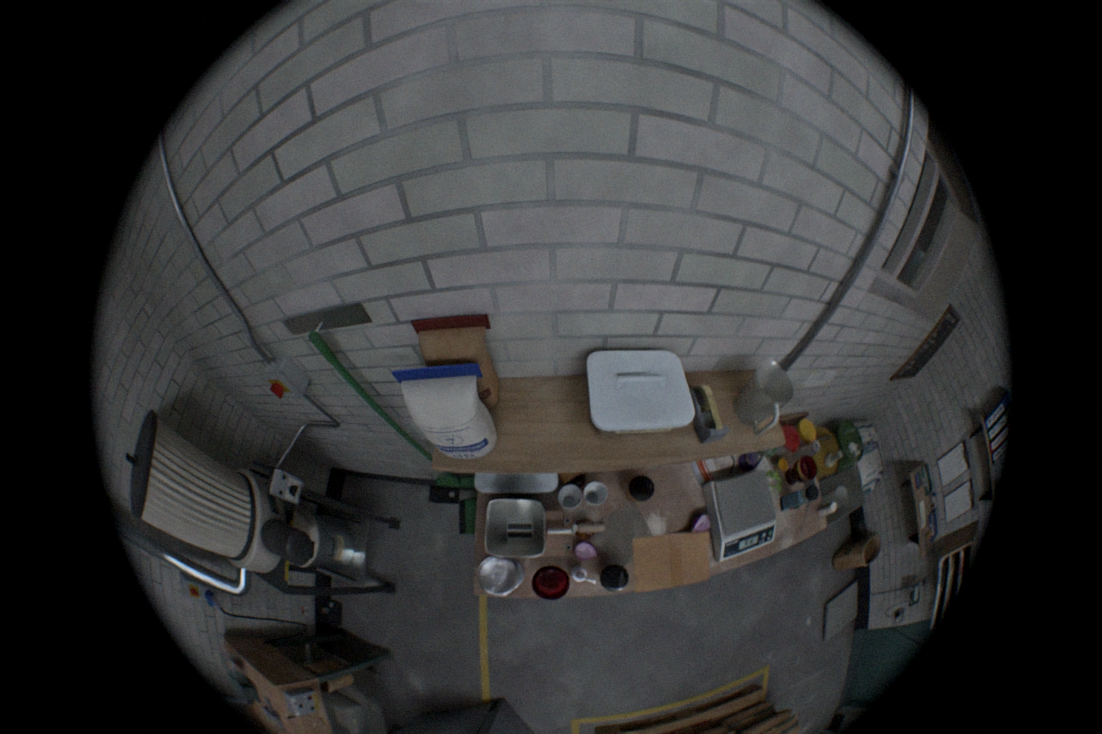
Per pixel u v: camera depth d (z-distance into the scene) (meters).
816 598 1.057
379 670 0.965
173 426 0.414
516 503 0.707
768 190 0.306
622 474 1.039
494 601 1.402
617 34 0.153
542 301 0.530
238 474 0.648
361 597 1.310
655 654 1.124
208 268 0.290
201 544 0.296
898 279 0.486
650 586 0.780
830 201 0.278
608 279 0.488
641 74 0.200
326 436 1.147
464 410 0.458
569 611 1.362
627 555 0.859
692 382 0.705
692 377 0.714
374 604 1.297
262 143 0.168
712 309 0.540
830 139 0.181
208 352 0.546
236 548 0.459
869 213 0.254
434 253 0.428
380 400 0.832
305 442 1.269
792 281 0.453
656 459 0.592
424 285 0.482
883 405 1.186
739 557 0.795
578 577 0.688
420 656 1.107
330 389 0.775
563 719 0.850
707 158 0.288
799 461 0.866
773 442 0.588
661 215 0.378
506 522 0.730
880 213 0.238
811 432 0.960
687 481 1.003
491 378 0.597
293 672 0.347
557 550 0.759
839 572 1.110
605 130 0.274
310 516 1.029
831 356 0.672
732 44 0.122
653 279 0.485
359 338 0.587
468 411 0.461
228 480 0.543
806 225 0.338
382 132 0.243
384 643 1.122
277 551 0.567
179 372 0.478
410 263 0.439
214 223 0.227
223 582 0.348
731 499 0.848
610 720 0.819
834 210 0.289
